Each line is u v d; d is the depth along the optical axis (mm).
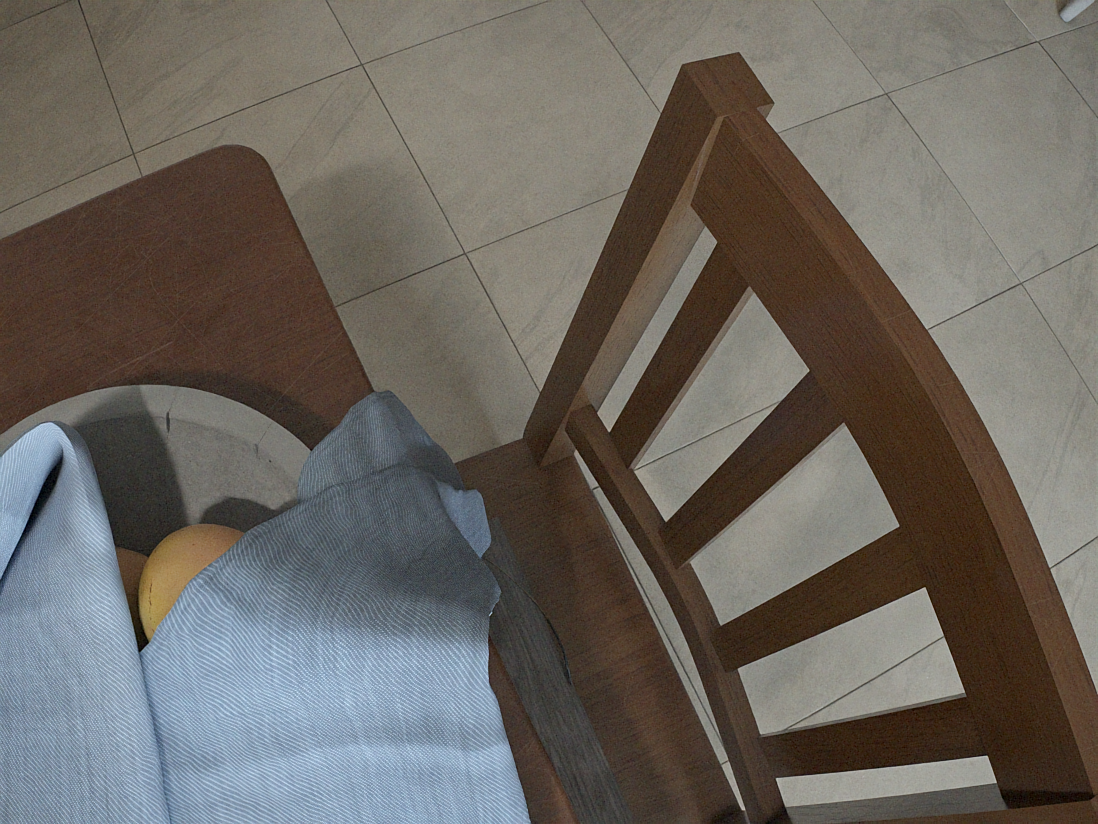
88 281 591
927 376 400
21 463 401
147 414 499
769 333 1421
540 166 1514
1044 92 1591
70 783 409
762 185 442
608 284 613
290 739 419
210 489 506
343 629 406
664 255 562
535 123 1541
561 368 737
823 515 1329
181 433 502
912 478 432
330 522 460
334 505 469
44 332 579
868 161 1527
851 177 1516
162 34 1608
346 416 522
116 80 1575
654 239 538
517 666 814
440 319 1425
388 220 1479
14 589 438
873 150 1535
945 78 1593
